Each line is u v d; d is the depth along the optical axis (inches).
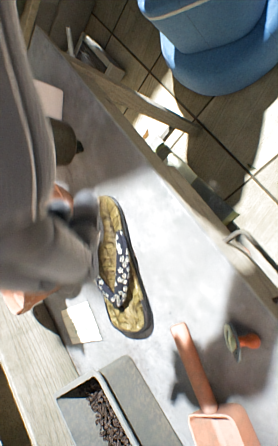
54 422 18.25
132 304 14.80
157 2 27.20
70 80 16.57
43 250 2.24
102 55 50.81
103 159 15.60
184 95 44.93
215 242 12.11
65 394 18.36
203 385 11.60
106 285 15.28
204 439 11.87
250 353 11.21
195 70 36.12
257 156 38.58
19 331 20.80
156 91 48.58
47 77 18.20
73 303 20.34
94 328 18.45
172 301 13.67
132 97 27.17
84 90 15.82
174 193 12.96
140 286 14.59
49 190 2.09
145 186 13.74
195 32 30.64
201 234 11.94
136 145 14.40
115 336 17.38
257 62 32.64
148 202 13.76
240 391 11.79
